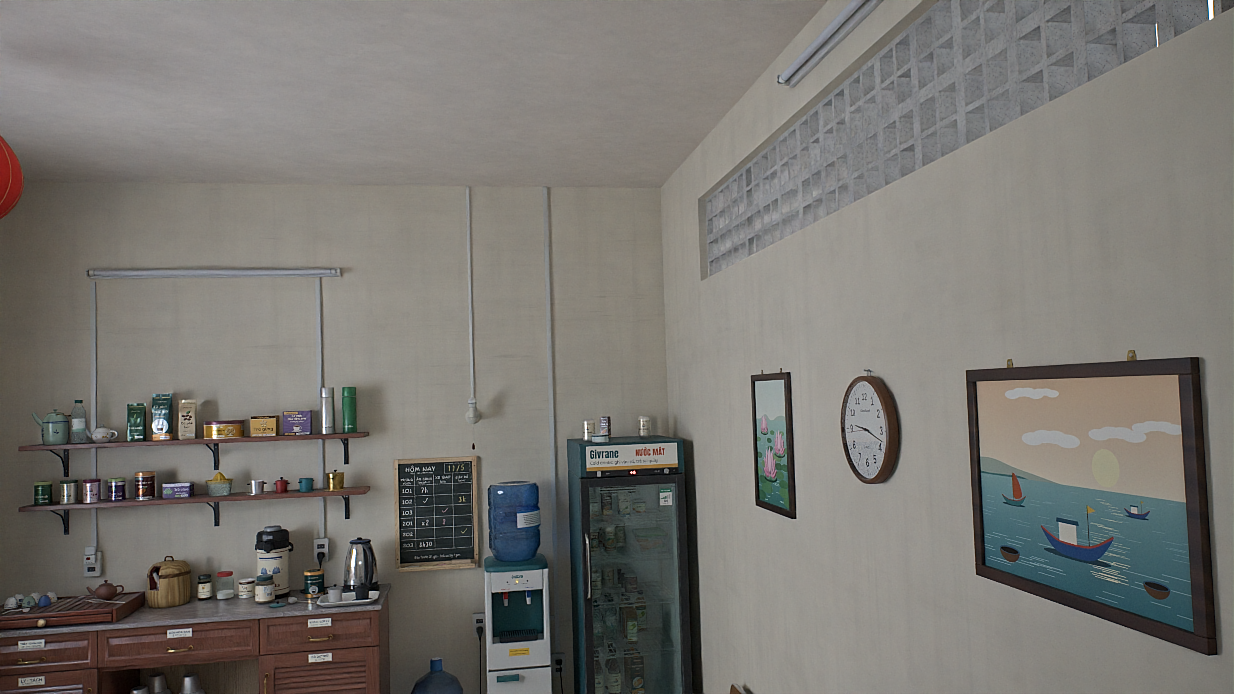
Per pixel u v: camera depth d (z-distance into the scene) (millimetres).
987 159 1851
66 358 4389
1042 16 1725
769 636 3308
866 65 2487
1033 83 1809
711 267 4163
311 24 2688
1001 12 1927
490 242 4797
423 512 4649
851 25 2441
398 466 4638
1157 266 1401
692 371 4364
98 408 4403
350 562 4363
